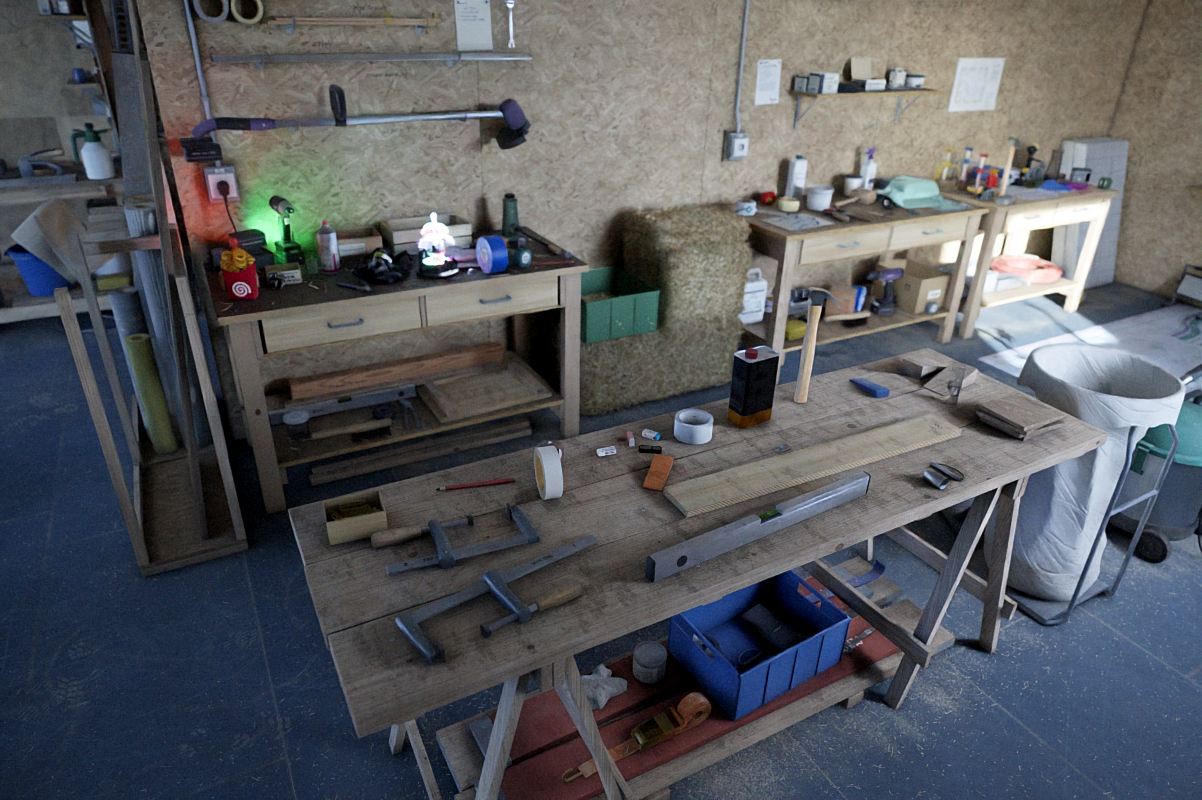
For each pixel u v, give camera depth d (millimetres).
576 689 1444
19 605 2423
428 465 3217
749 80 3861
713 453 1892
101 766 1934
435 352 3633
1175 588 2661
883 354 4377
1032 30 4708
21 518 2814
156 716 2073
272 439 2775
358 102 3021
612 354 3551
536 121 3408
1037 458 1915
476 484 1731
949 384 2136
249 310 2562
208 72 2737
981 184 4761
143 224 2771
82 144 5093
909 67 4343
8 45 4706
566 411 3378
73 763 1938
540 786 1820
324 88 2942
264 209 3014
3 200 3745
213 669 2224
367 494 1614
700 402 3791
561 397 3365
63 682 2162
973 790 1951
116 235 2848
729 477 1766
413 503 1671
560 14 3265
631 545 1566
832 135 4272
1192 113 5048
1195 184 5116
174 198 5507
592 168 3637
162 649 2284
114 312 2997
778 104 4008
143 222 2769
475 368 3535
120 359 4024
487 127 3312
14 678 2168
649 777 1874
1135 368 2414
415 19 2933
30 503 2897
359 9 2889
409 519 1620
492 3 3113
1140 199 5432
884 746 2061
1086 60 5076
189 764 1949
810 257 3721
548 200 3594
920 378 2293
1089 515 2398
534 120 3402
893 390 2230
